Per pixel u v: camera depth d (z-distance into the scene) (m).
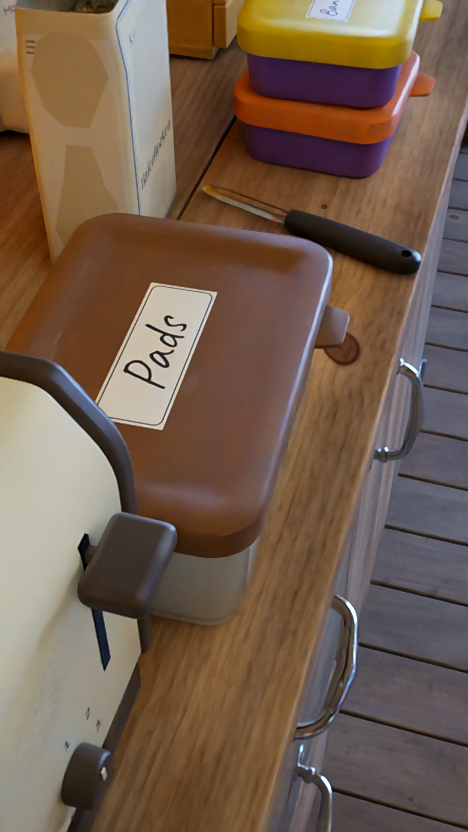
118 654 0.391
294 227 0.672
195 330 0.493
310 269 0.520
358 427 0.561
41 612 0.304
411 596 1.551
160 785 0.424
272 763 0.430
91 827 0.397
